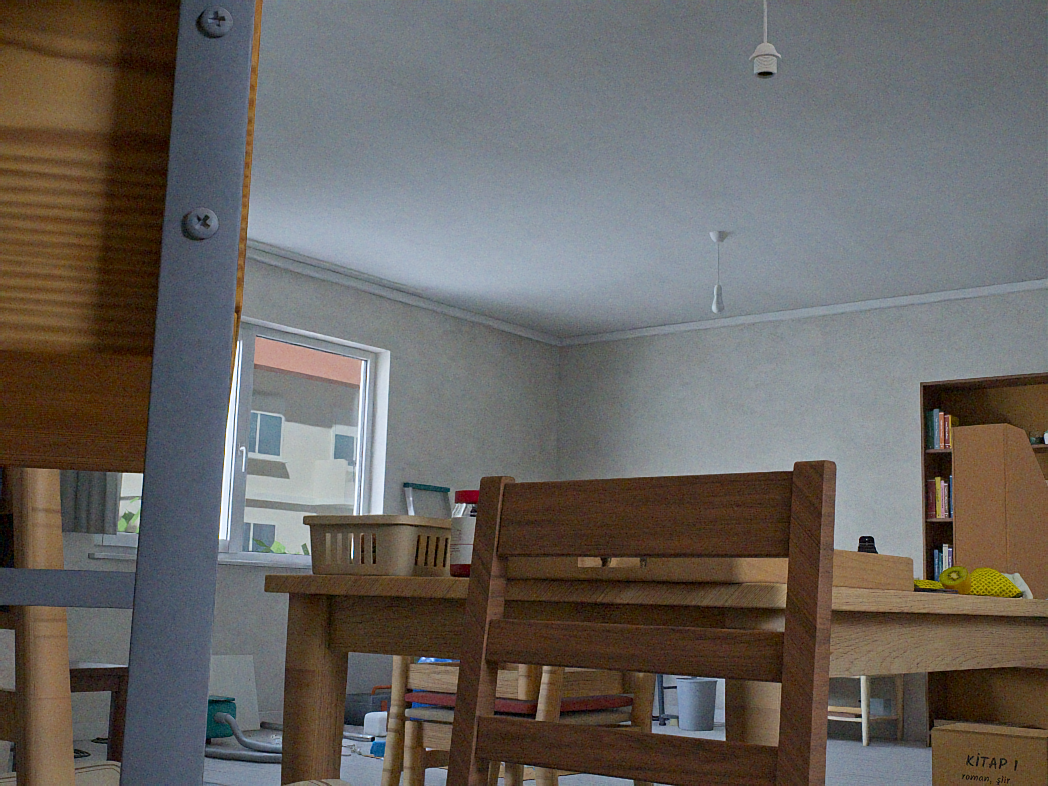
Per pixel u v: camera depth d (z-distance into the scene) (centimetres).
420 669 319.8
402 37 444.3
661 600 138.9
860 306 800.8
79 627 626.1
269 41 450.9
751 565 134.3
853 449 796.1
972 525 228.2
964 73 459.4
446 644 163.2
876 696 765.0
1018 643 197.7
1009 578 198.9
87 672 268.2
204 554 38.3
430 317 840.8
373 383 812.5
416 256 730.1
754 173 572.4
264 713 709.0
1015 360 742.9
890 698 759.7
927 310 779.6
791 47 442.5
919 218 630.3
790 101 489.7
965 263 708.7
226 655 691.2
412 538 170.9
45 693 115.0
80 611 627.2
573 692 311.0
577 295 811.1
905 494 771.7
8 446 68.1
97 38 42.1
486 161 567.7
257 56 45.3
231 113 40.4
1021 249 678.2
